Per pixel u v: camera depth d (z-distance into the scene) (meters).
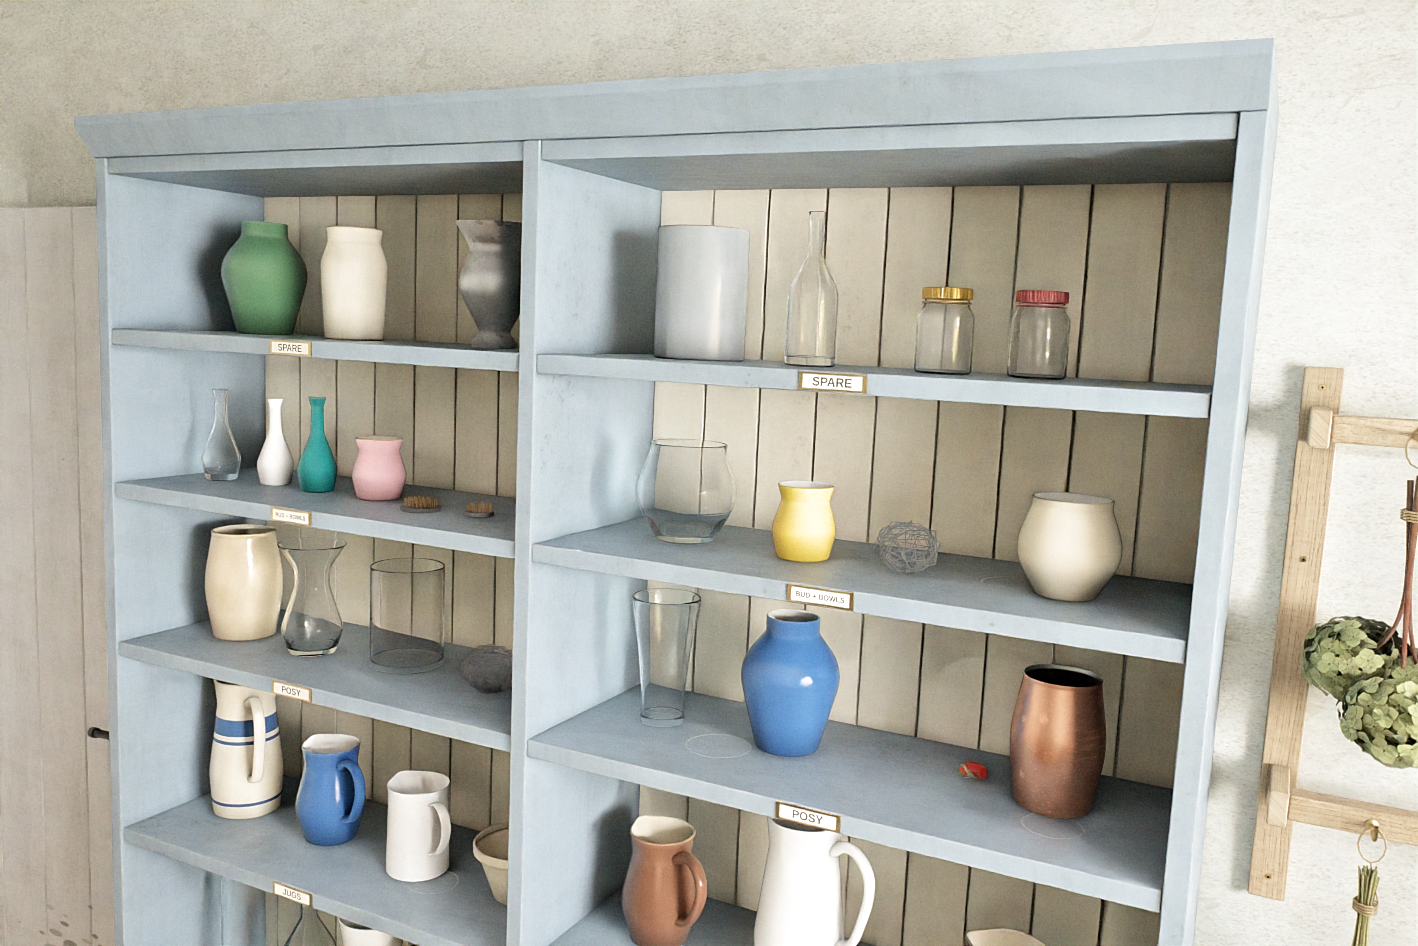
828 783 1.502
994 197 1.569
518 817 1.629
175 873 2.149
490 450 1.995
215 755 2.085
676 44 1.778
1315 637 1.362
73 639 2.361
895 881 1.731
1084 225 1.520
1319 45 1.393
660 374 1.462
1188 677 1.207
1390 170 1.372
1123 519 1.534
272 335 1.953
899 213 1.631
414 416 2.069
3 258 2.346
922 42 1.607
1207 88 1.131
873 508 1.690
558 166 1.549
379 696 1.767
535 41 1.892
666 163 1.490
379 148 1.632
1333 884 1.474
